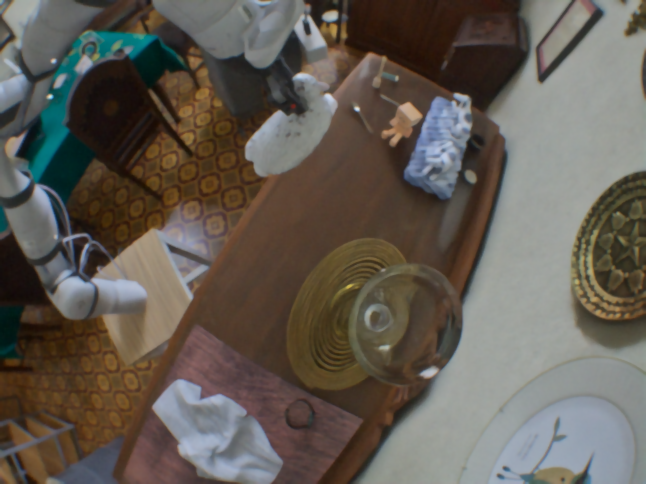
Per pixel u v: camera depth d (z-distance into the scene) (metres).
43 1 0.060
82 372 1.221
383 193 0.596
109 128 0.895
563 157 0.345
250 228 0.566
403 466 0.338
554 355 0.216
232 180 1.557
